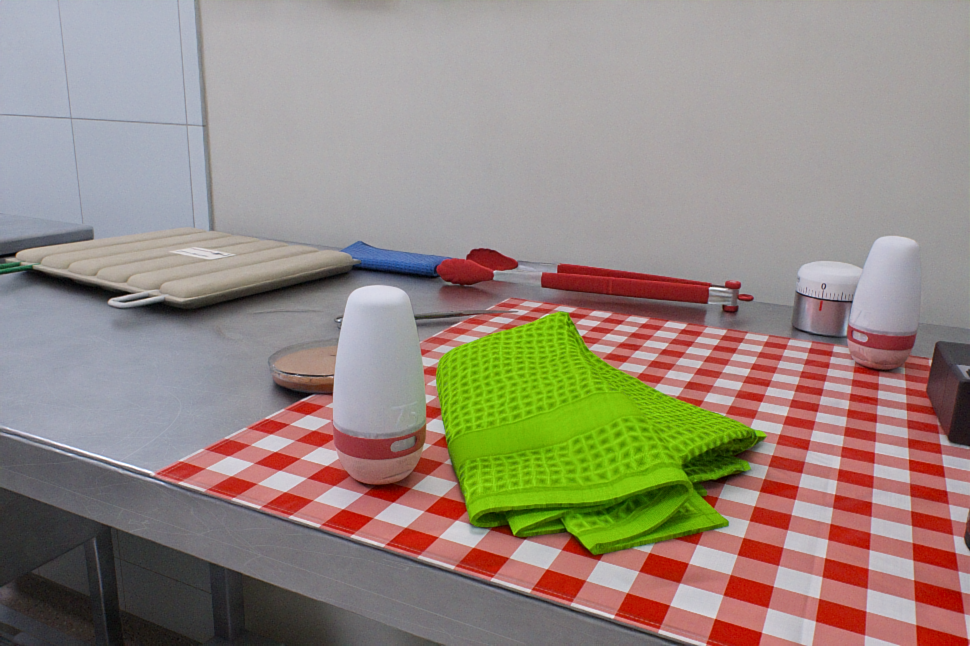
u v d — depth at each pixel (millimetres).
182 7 1125
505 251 999
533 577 348
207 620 1425
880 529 396
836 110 800
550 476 396
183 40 1138
